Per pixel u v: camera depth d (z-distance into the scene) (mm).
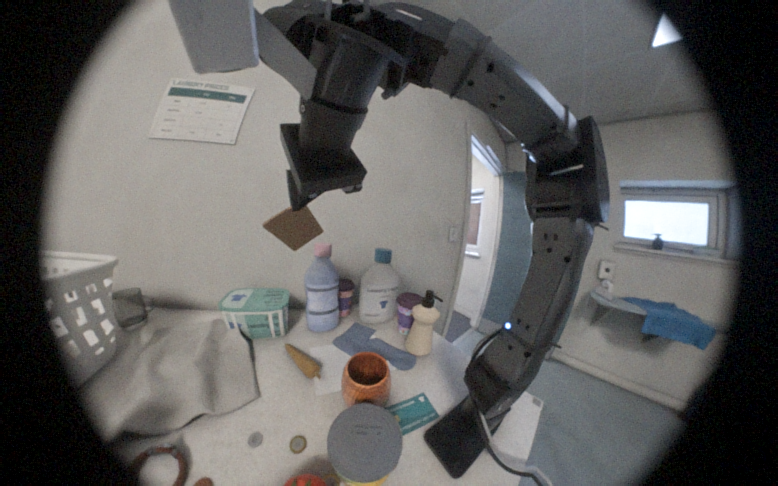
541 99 63
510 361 99
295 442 78
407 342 304
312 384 177
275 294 304
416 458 81
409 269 665
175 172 159
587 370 484
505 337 121
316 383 181
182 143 154
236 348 178
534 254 121
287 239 222
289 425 97
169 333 108
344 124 91
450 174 763
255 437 63
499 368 104
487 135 1073
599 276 599
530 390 575
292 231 220
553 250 100
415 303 351
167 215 160
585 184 68
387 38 56
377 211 537
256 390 124
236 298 231
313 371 189
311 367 190
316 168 123
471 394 120
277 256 364
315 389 168
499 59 55
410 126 569
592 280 667
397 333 372
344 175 125
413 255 667
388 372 155
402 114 537
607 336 447
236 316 201
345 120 88
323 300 325
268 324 243
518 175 1199
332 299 345
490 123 1128
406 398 178
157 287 142
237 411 81
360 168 140
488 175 1678
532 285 114
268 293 298
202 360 108
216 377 105
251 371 151
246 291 272
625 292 404
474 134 894
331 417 128
